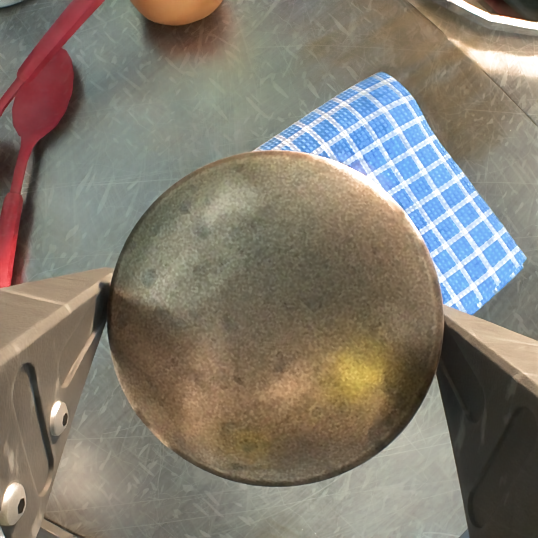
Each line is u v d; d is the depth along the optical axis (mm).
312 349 78
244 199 82
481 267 249
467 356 77
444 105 267
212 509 237
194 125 258
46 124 249
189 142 257
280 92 263
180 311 81
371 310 77
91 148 255
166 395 82
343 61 267
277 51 266
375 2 273
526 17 717
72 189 252
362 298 77
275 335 79
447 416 82
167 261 83
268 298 79
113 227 250
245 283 80
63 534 226
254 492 239
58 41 219
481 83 270
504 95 270
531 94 272
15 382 54
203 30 265
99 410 240
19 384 55
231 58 264
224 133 259
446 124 266
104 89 259
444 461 245
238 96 261
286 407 78
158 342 82
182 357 81
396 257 78
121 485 236
